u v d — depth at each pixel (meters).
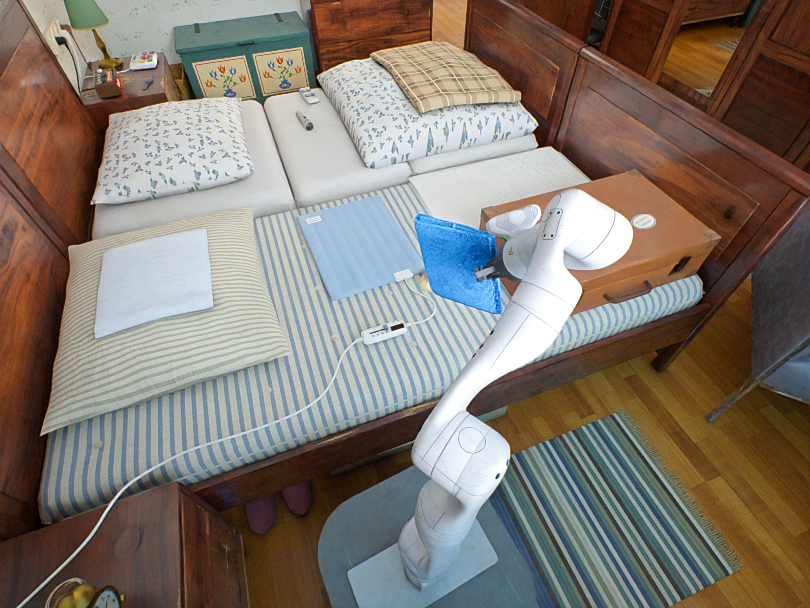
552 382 1.405
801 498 1.447
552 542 1.364
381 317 1.303
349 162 1.846
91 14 2.147
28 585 0.818
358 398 1.139
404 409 1.205
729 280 1.352
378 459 1.541
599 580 1.298
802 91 2.173
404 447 1.541
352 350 1.229
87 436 1.074
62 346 1.118
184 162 1.654
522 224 0.672
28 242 1.289
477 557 1.071
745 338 1.865
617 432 1.594
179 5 2.947
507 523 1.400
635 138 1.538
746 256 1.280
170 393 1.149
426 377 1.182
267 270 1.437
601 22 4.009
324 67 3.133
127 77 2.266
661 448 1.560
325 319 1.300
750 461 1.527
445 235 0.827
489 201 1.653
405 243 1.484
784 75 2.226
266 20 3.038
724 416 1.637
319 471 1.250
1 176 1.253
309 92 2.219
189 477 1.067
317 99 2.181
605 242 0.491
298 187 1.758
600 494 1.455
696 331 1.541
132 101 2.129
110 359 1.069
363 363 1.201
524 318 0.497
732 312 1.958
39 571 0.833
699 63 2.609
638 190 1.424
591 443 1.568
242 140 1.816
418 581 0.958
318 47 3.024
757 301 1.553
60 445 1.057
